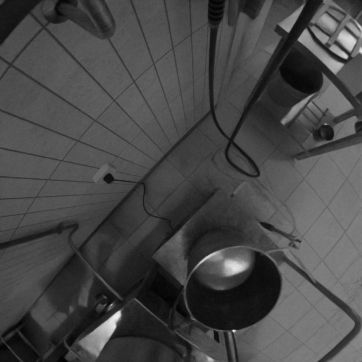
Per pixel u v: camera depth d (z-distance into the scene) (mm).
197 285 825
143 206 1318
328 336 1188
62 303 1364
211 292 830
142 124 668
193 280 828
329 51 477
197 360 726
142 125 674
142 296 802
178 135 1145
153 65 438
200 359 725
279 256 863
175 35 392
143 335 746
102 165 664
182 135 1212
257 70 1282
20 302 962
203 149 1302
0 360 942
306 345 1204
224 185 1288
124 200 1312
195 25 405
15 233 465
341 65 473
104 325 760
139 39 328
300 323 1219
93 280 1343
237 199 1280
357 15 822
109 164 691
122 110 502
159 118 740
